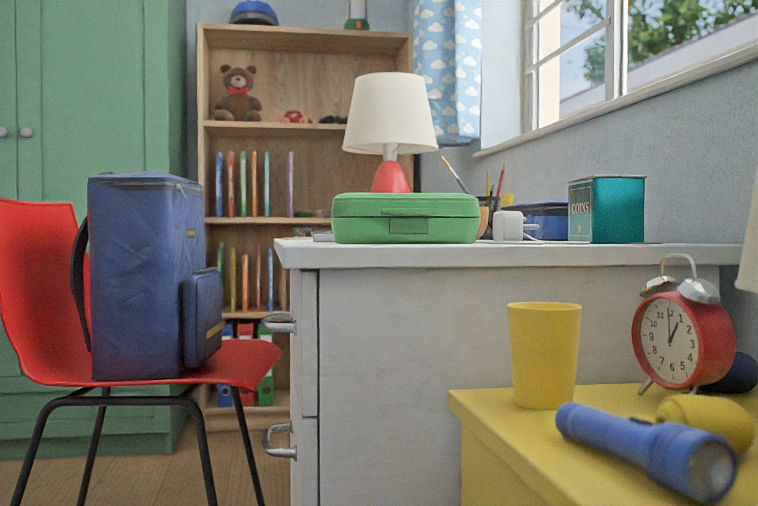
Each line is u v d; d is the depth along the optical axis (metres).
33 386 2.223
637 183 0.906
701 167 0.965
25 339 1.323
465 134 1.855
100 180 1.286
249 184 2.847
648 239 1.100
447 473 0.804
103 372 1.298
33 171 2.206
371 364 0.787
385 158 1.754
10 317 1.273
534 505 0.554
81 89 2.230
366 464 0.789
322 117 2.753
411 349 0.794
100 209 1.285
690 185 0.990
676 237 1.025
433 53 1.896
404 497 0.797
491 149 1.812
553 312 0.671
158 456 2.297
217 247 2.833
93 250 1.291
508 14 1.961
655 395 0.746
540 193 1.534
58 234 1.537
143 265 1.293
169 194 1.304
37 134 2.205
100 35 2.235
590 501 0.450
